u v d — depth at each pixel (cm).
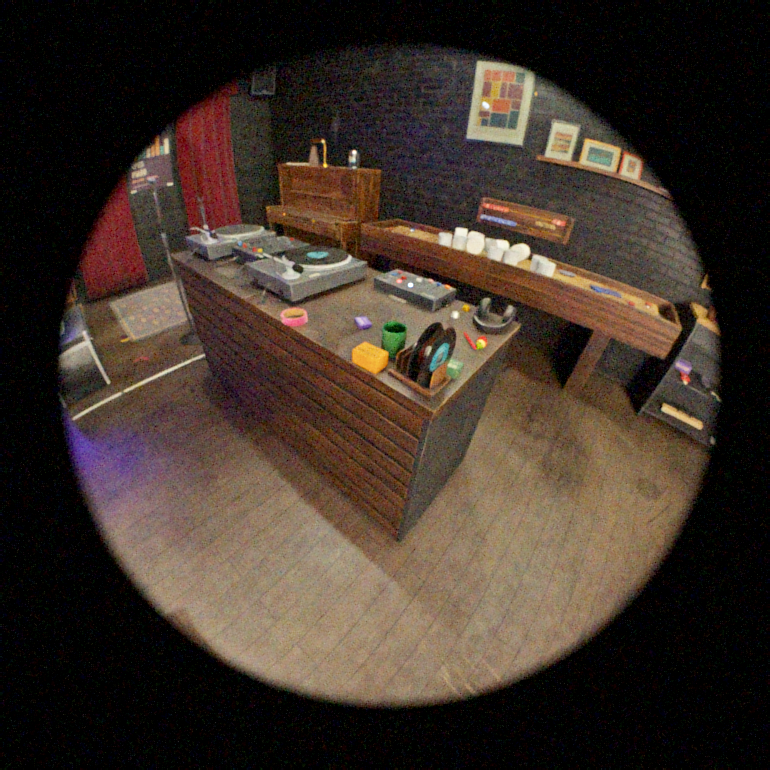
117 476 138.4
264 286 123.0
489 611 109.4
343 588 113.7
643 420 210.1
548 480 163.2
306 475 154.9
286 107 341.1
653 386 204.1
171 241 349.8
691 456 180.8
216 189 350.2
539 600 112.7
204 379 208.1
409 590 115.0
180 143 286.0
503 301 287.3
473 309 125.6
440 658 95.2
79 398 176.9
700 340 162.9
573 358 266.6
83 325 172.4
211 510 133.4
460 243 244.8
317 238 369.7
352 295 127.0
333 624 102.6
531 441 186.5
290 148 371.2
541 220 231.3
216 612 99.4
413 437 87.1
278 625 99.8
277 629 98.6
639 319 169.6
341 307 116.8
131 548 111.1
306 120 333.0
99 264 279.5
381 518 129.4
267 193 423.2
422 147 265.7
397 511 115.9
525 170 221.9
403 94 249.5
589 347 203.5
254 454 162.1
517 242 253.7
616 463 175.2
